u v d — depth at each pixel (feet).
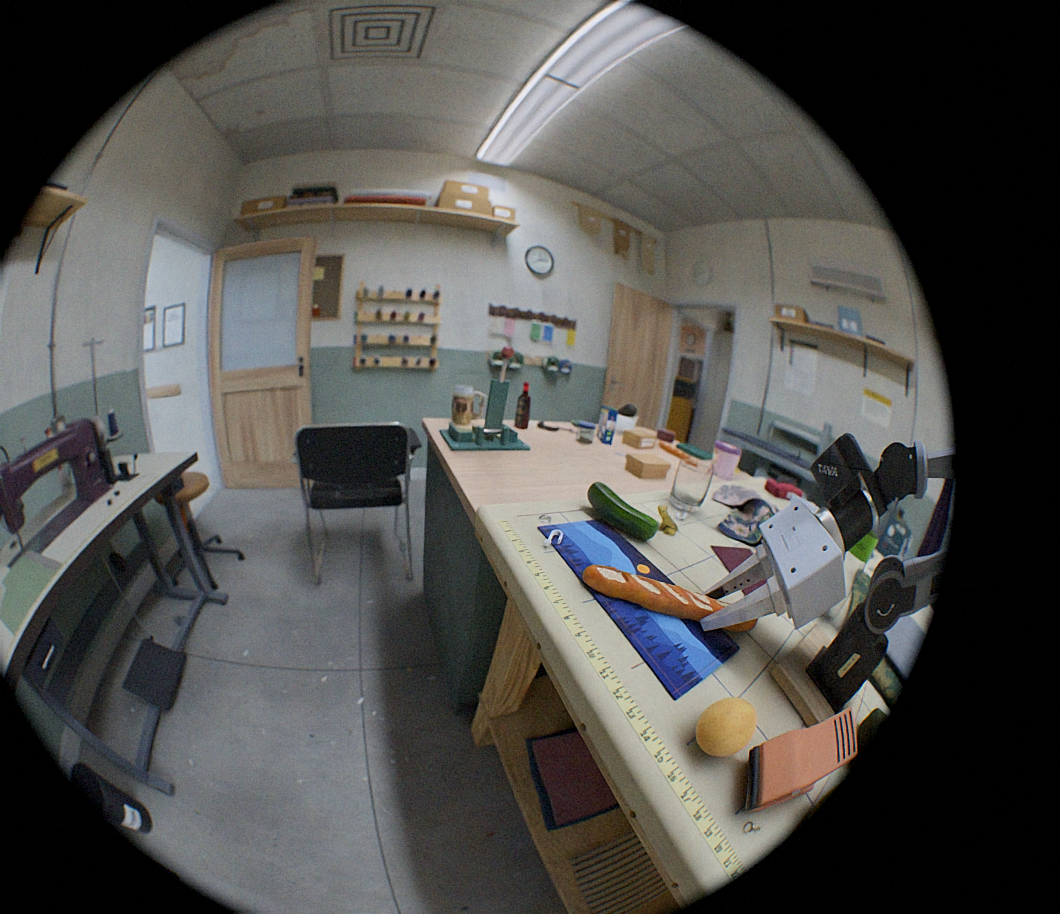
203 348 5.919
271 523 6.128
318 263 6.244
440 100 3.229
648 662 0.721
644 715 0.554
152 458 2.830
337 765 1.985
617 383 8.728
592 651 0.804
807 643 0.492
